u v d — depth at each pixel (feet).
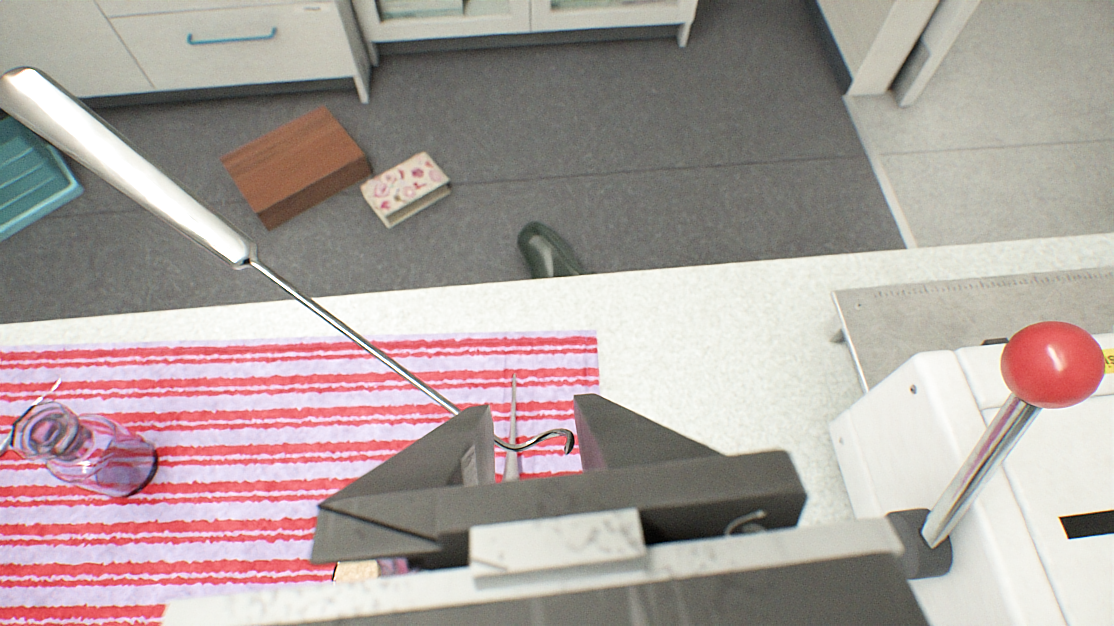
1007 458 1.162
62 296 5.233
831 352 1.817
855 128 6.188
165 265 5.382
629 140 6.080
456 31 6.192
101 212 5.637
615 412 0.493
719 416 1.725
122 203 5.685
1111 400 1.214
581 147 6.033
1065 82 6.542
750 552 0.282
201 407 1.714
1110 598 1.047
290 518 1.581
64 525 1.564
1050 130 6.217
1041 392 0.849
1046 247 1.995
